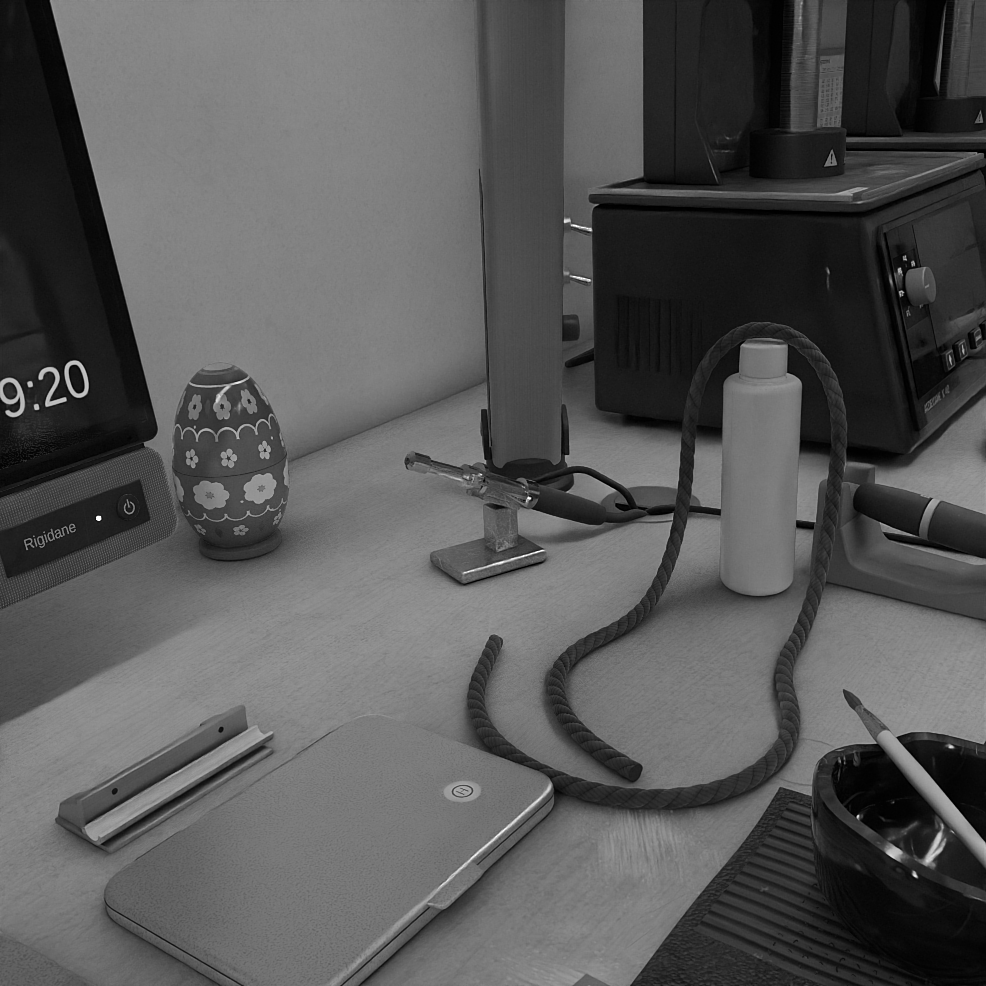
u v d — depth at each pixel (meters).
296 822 0.568
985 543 0.758
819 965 0.478
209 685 0.725
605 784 0.609
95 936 0.519
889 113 1.557
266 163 1.044
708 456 1.083
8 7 0.627
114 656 0.767
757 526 0.783
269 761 0.643
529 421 0.974
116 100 0.910
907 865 0.433
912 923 0.436
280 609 0.821
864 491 0.806
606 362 1.163
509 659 0.739
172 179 0.965
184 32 0.951
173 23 0.941
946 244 1.125
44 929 0.525
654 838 0.565
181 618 0.815
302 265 1.101
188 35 0.955
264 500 0.887
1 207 0.626
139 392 0.698
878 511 0.798
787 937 0.493
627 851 0.557
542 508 0.881
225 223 1.018
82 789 0.626
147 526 0.707
